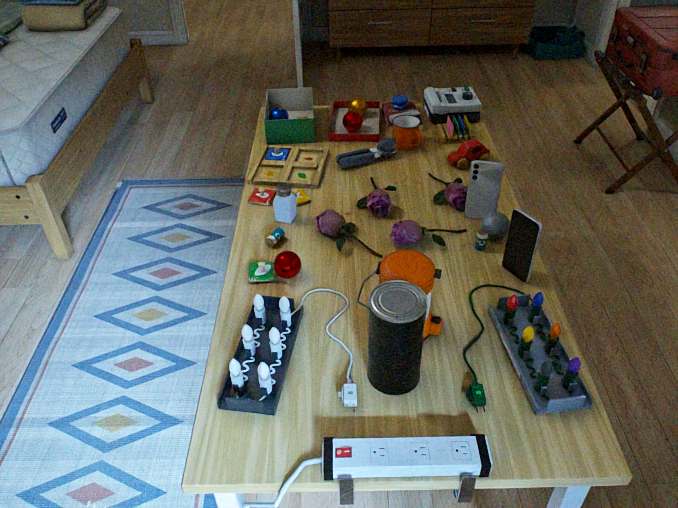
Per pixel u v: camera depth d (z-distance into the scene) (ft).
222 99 12.493
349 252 4.709
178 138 11.214
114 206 9.484
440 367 3.801
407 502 5.626
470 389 3.634
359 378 3.744
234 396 3.634
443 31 13.263
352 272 4.524
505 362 3.823
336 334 4.036
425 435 3.419
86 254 8.559
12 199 7.847
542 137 11.008
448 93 6.396
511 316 3.971
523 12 13.012
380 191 5.036
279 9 17.031
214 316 7.551
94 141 9.445
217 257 8.454
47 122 8.138
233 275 4.520
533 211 9.213
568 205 9.321
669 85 8.305
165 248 8.637
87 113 9.286
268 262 4.576
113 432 6.253
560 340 3.959
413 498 5.656
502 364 3.811
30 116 7.683
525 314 4.128
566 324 4.070
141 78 11.745
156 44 14.967
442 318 4.013
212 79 13.300
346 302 4.274
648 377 6.708
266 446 3.381
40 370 6.915
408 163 5.735
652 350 7.012
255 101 12.388
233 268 4.583
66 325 7.474
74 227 9.093
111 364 6.974
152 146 10.996
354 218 5.059
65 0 9.842
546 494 5.660
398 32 13.268
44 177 7.800
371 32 13.262
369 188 5.410
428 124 6.344
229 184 9.920
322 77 13.276
